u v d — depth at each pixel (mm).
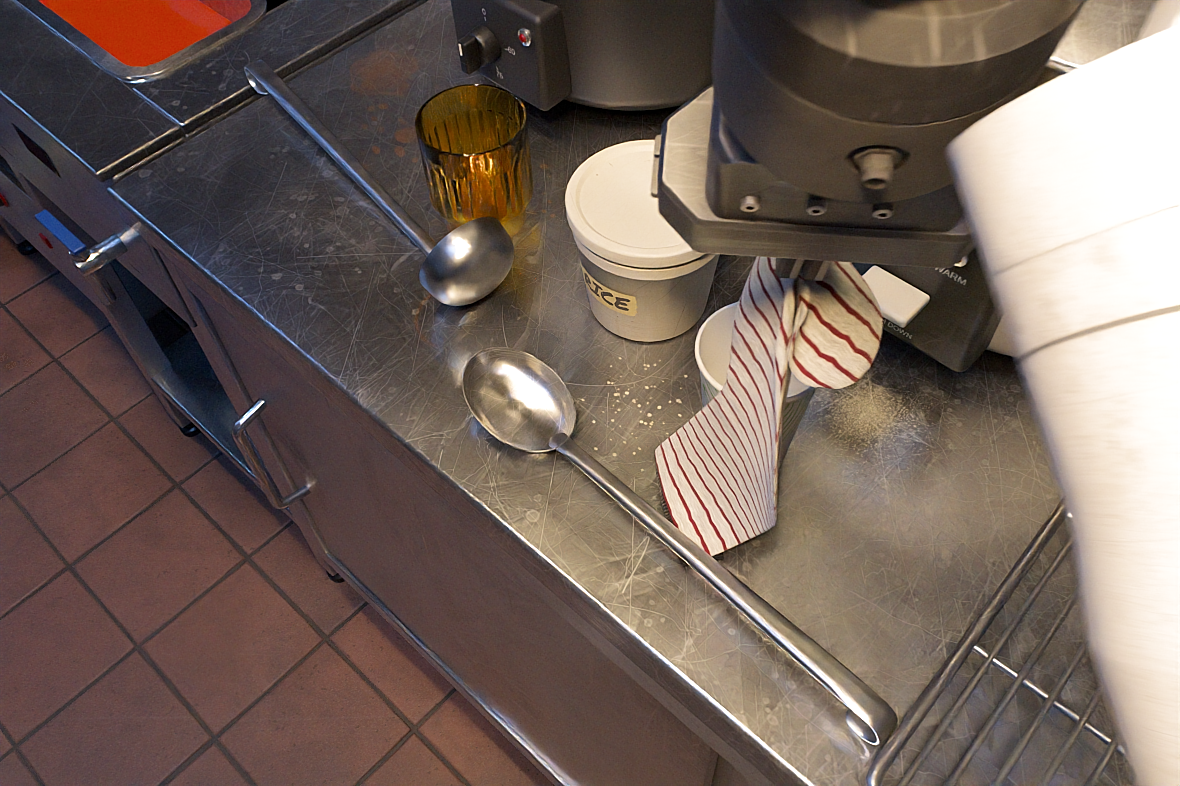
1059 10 214
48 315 1948
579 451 668
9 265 2031
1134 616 158
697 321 752
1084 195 149
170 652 1530
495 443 692
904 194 274
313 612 1562
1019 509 650
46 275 2012
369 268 794
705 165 345
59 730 1463
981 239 174
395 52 963
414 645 1337
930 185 272
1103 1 529
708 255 674
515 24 795
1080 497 166
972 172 169
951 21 210
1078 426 161
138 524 1665
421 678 1494
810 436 688
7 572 1618
